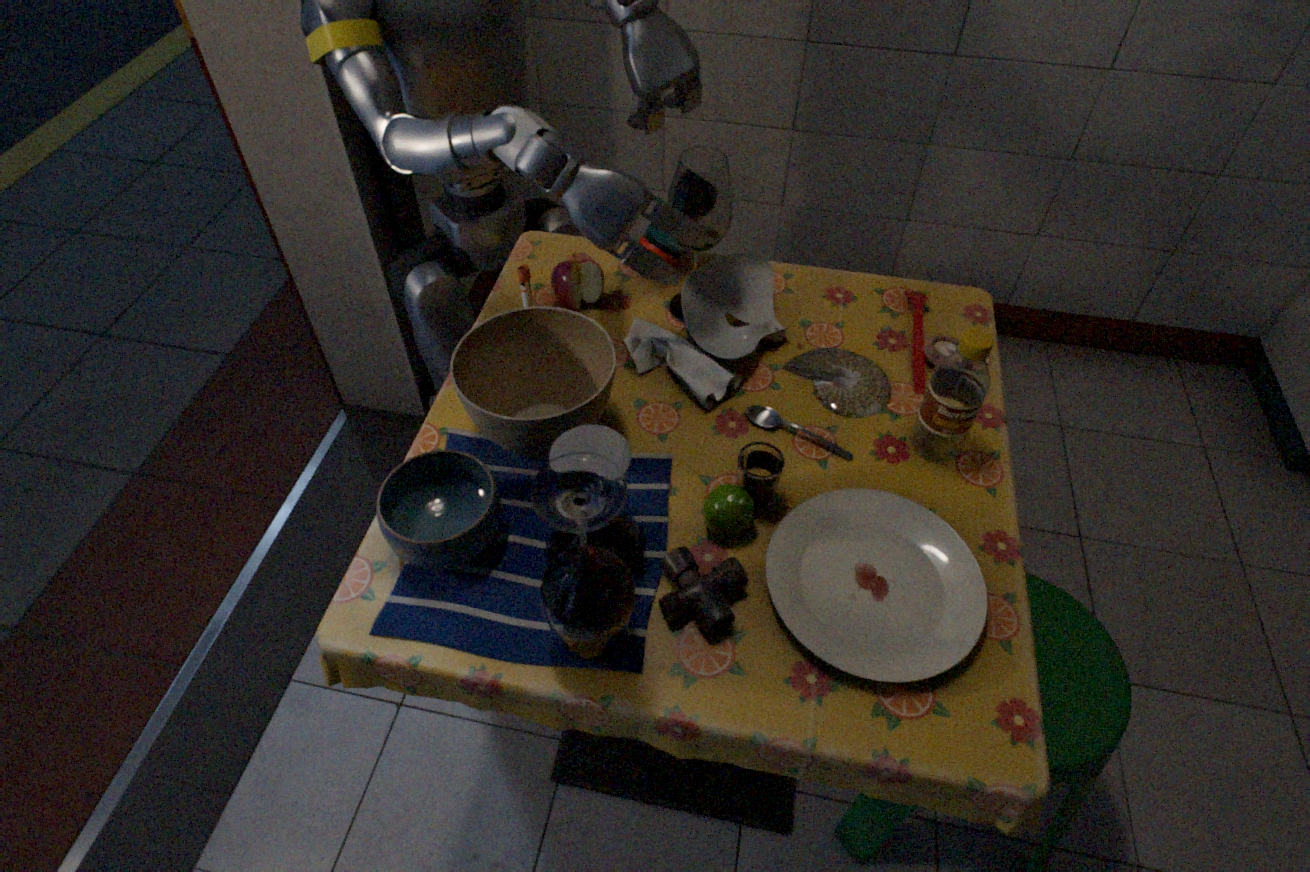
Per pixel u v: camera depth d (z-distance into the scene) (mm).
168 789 1413
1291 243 1830
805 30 1712
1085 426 1966
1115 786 1414
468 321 1300
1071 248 1953
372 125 961
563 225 1333
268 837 1361
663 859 1338
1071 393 2038
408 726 1484
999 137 1792
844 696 754
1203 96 1644
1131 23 1576
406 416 1990
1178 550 1732
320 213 1575
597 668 771
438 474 883
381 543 866
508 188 1288
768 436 964
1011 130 1776
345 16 931
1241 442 1931
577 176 893
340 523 1781
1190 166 1752
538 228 1333
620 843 1354
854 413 984
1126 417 1985
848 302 1126
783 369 1039
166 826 1373
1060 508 1805
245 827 1371
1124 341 2116
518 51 1089
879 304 1123
